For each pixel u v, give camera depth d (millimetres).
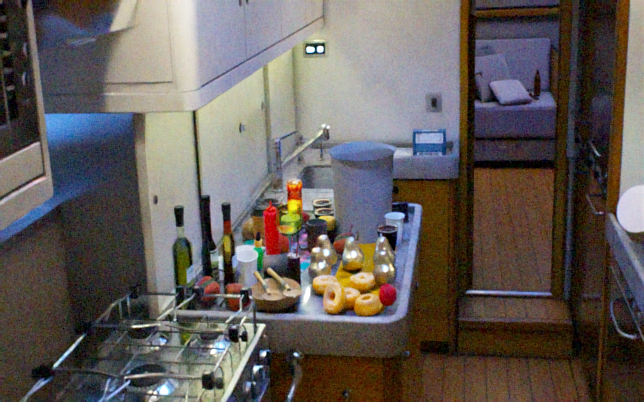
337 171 3074
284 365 2502
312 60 4493
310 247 3017
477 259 5126
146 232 2467
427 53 4368
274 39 3265
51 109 2393
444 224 4235
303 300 2644
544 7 7413
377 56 4421
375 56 4423
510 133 6966
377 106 4487
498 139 7009
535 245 5303
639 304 2636
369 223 3081
